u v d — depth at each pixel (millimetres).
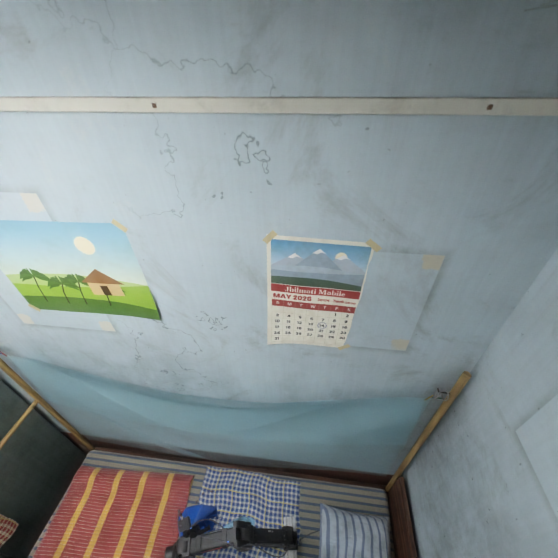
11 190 755
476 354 937
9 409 1498
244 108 557
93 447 1880
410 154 585
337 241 732
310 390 1196
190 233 772
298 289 848
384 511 1564
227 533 1185
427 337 914
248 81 540
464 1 441
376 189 638
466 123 540
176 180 682
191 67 537
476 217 651
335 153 601
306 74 523
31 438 1631
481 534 876
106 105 584
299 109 547
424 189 626
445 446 1132
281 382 1184
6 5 512
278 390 1226
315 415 1326
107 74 560
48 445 1744
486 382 903
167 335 1074
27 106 603
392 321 889
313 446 1546
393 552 1444
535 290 731
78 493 1638
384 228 695
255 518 1548
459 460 1026
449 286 780
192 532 1327
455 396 1006
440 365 994
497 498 817
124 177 693
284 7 470
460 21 456
